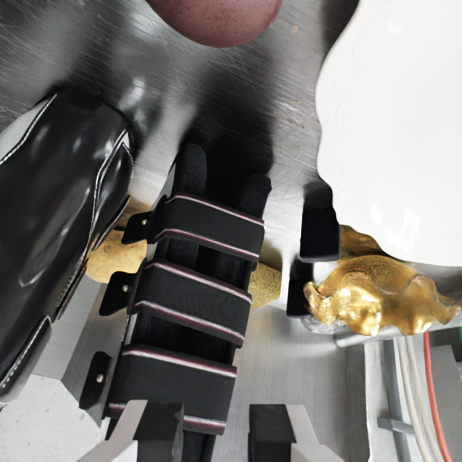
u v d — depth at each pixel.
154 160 0.324
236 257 0.261
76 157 0.237
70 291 0.249
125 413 0.083
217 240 0.244
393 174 0.271
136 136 0.300
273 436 0.077
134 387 0.184
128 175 0.278
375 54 0.181
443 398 0.694
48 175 0.225
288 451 0.075
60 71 0.255
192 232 0.238
